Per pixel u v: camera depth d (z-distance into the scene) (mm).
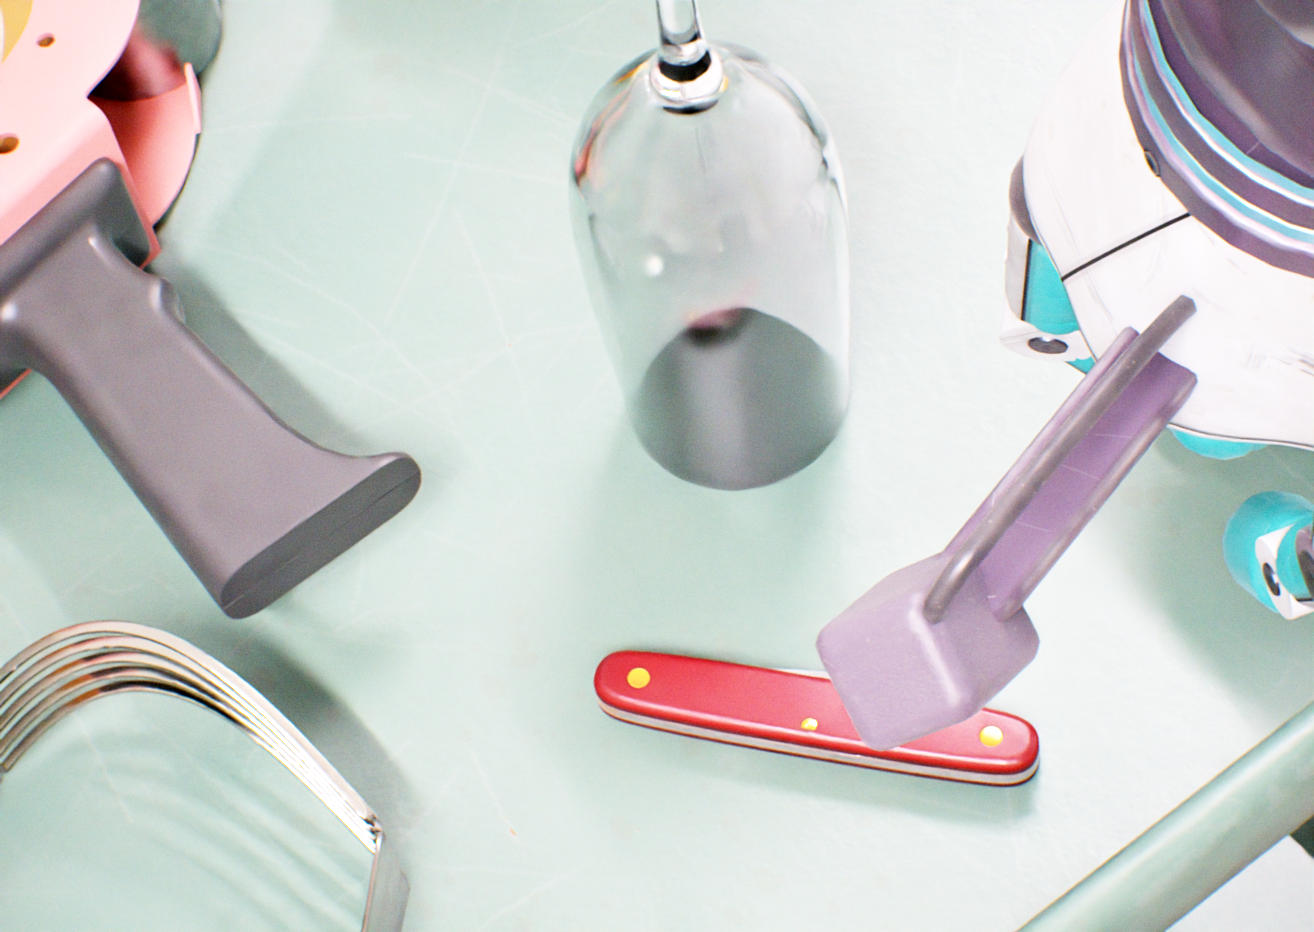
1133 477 856
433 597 857
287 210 916
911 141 909
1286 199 440
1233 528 591
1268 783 781
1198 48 427
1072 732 825
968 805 818
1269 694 825
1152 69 446
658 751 832
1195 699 826
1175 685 828
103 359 846
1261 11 405
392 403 885
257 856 829
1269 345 479
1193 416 496
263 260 909
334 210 915
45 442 889
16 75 867
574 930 812
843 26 928
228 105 934
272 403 888
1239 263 471
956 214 897
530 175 914
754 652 842
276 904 822
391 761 837
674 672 828
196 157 927
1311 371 482
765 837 819
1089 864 808
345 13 945
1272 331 477
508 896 818
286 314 901
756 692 824
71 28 873
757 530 858
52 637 810
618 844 822
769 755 829
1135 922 779
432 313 897
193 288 907
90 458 885
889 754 814
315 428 884
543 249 903
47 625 864
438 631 853
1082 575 844
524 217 908
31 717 832
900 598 467
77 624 811
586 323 891
